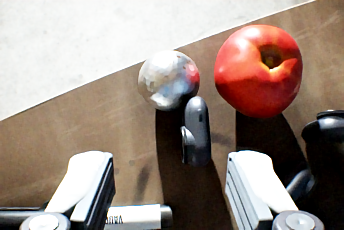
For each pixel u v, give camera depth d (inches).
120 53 45.93
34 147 9.17
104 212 3.62
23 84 43.81
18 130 9.20
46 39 45.27
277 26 10.61
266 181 3.42
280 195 3.21
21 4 45.86
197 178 9.48
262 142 9.85
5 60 44.14
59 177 9.10
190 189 9.40
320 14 10.89
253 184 3.39
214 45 10.25
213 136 9.74
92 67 45.19
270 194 3.18
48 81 44.24
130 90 9.74
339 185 9.86
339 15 10.98
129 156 9.40
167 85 8.22
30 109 9.35
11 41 44.71
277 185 3.41
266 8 49.54
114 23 46.65
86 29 46.09
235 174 3.78
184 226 9.20
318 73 10.46
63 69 44.74
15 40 44.80
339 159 10.01
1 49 44.36
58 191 3.27
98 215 3.29
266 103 8.07
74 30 45.90
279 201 3.07
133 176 9.31
